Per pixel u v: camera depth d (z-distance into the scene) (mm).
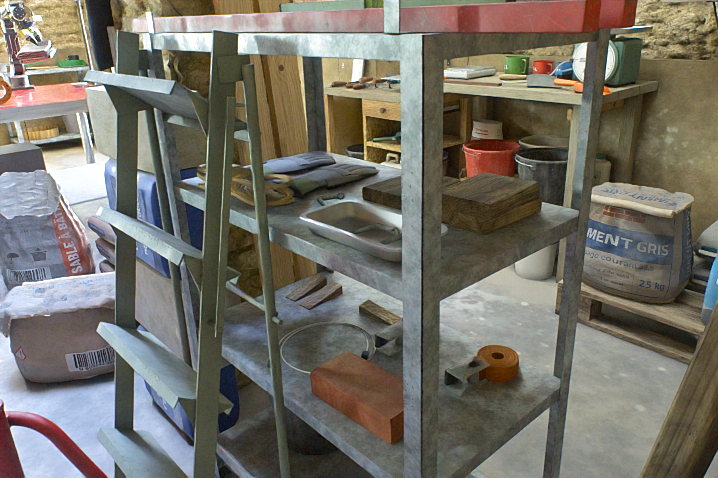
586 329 2244
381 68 3864
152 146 1252
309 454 1484
